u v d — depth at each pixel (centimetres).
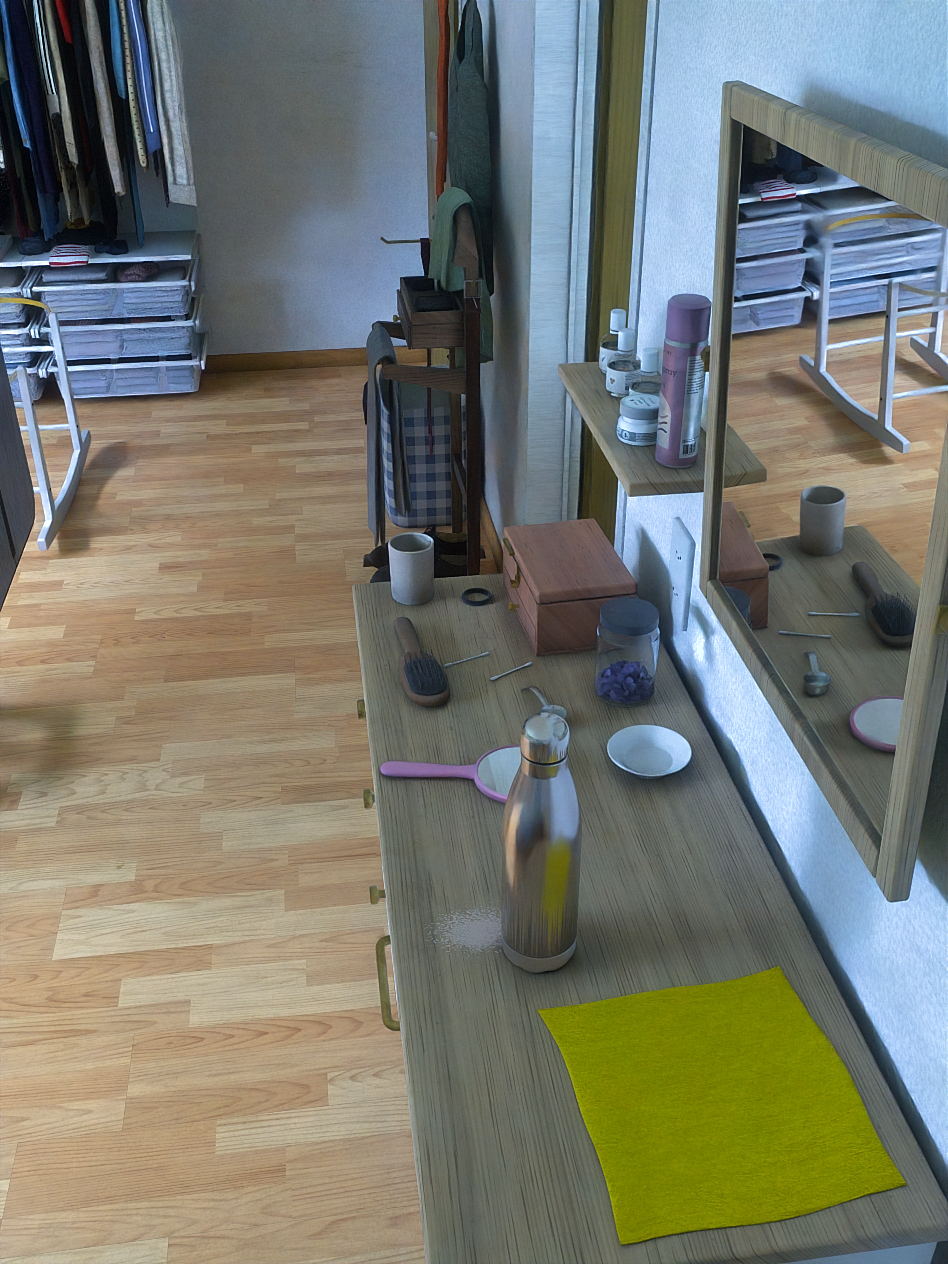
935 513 87.8
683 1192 107.2
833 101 116.5
